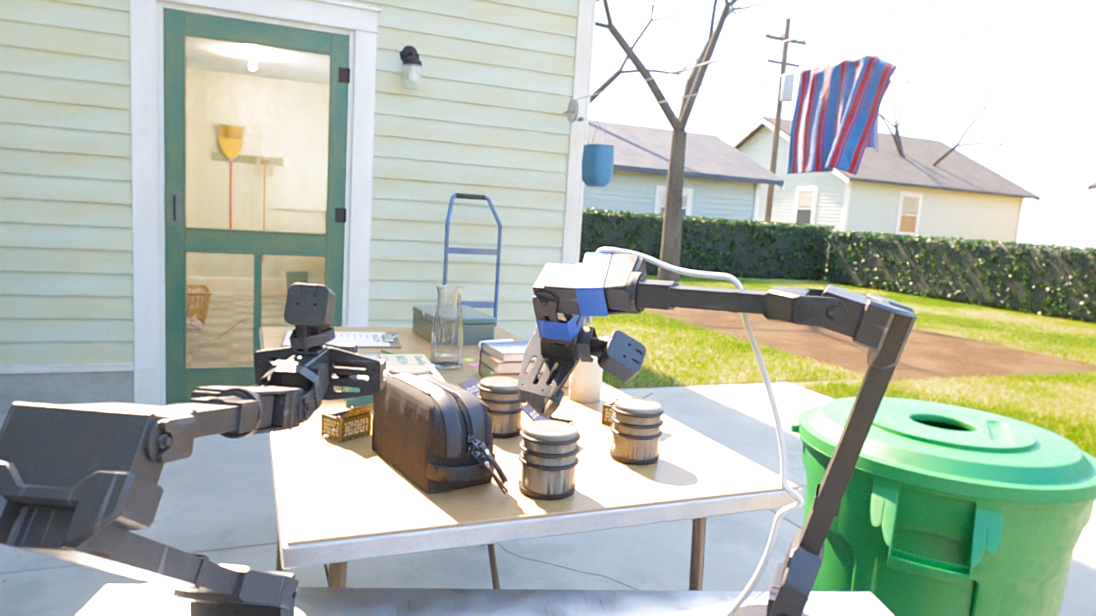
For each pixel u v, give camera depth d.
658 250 14.584
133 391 3.741
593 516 1.003
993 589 1.333
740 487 1.125
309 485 1.024
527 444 1.030
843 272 15.393
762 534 2.723
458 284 4.333
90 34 3.461
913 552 1.383
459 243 4.299
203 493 2.766
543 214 4.472
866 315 0.659
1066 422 4.685
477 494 1.031
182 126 3.671
